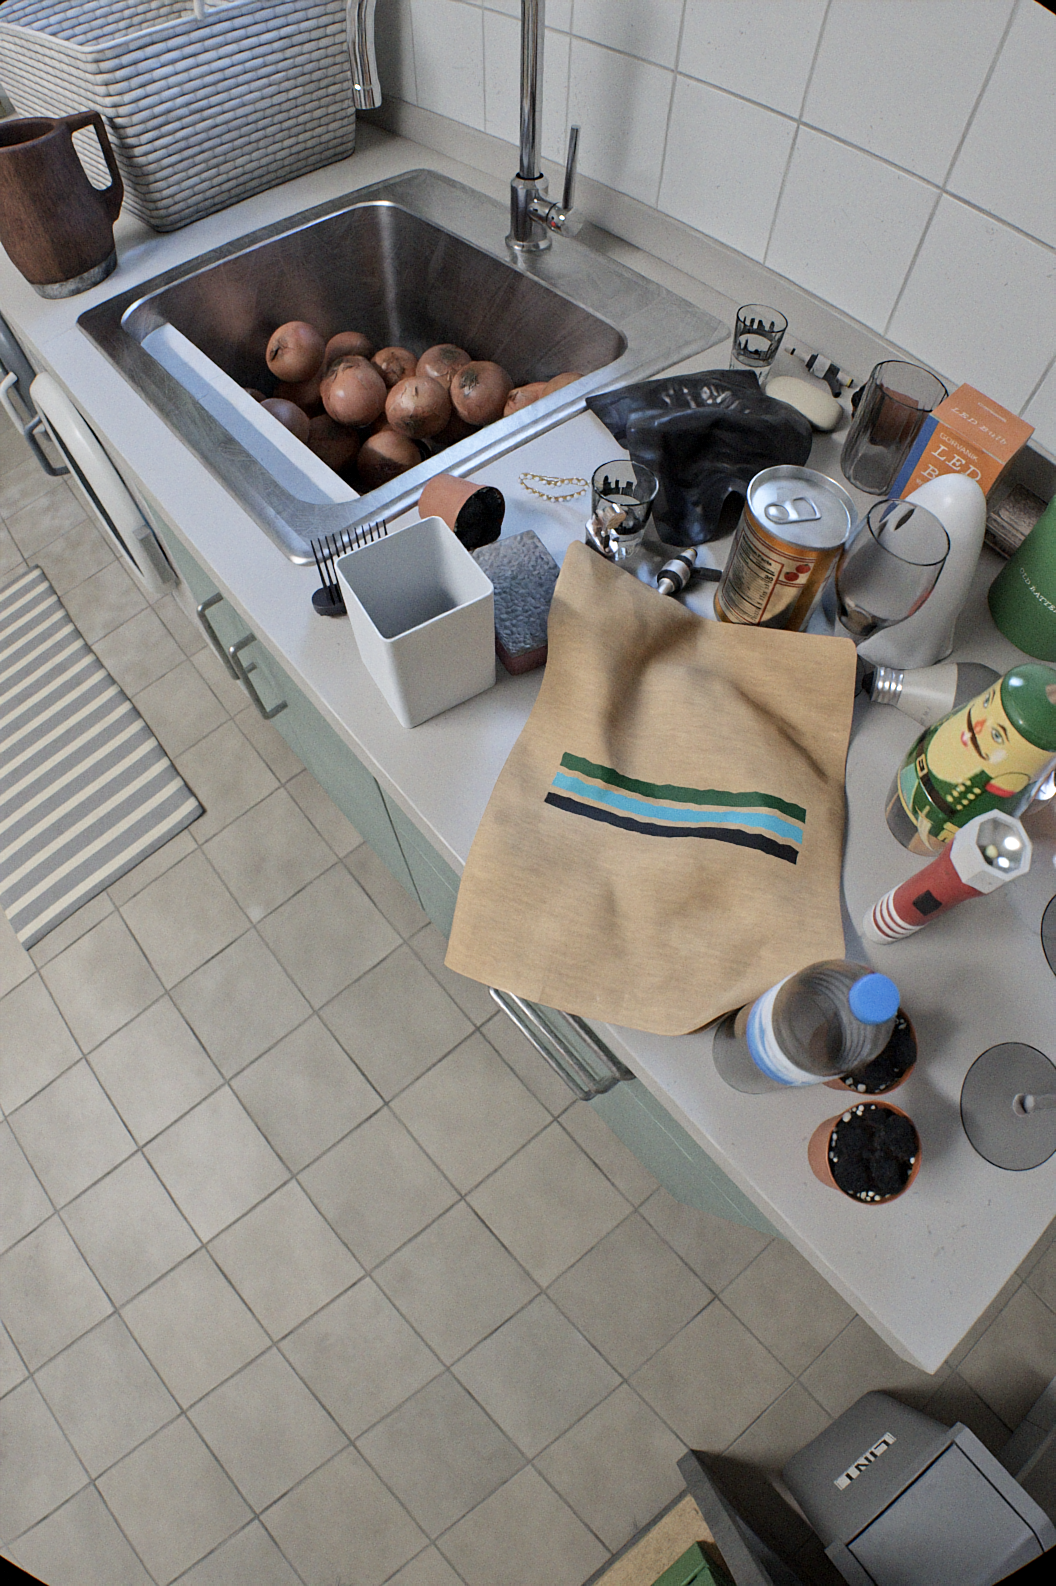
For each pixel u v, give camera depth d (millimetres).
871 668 541
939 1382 1036
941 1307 362
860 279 623
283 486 616
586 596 496
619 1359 1074
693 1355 1074
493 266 786
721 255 714
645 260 777
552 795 495
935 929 458
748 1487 979
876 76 487
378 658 466
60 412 1064
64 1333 1060
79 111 722
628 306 729
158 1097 1243
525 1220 1172
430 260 860
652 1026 429
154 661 1627
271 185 867
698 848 463
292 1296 1110
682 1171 848
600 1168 1210
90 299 765
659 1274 1133
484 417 842
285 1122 1234
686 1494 902
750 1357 1069
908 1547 723
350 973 1347
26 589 1716
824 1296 1108
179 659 1628
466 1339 1088
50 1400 1012
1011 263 508
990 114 448
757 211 655
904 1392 1032
